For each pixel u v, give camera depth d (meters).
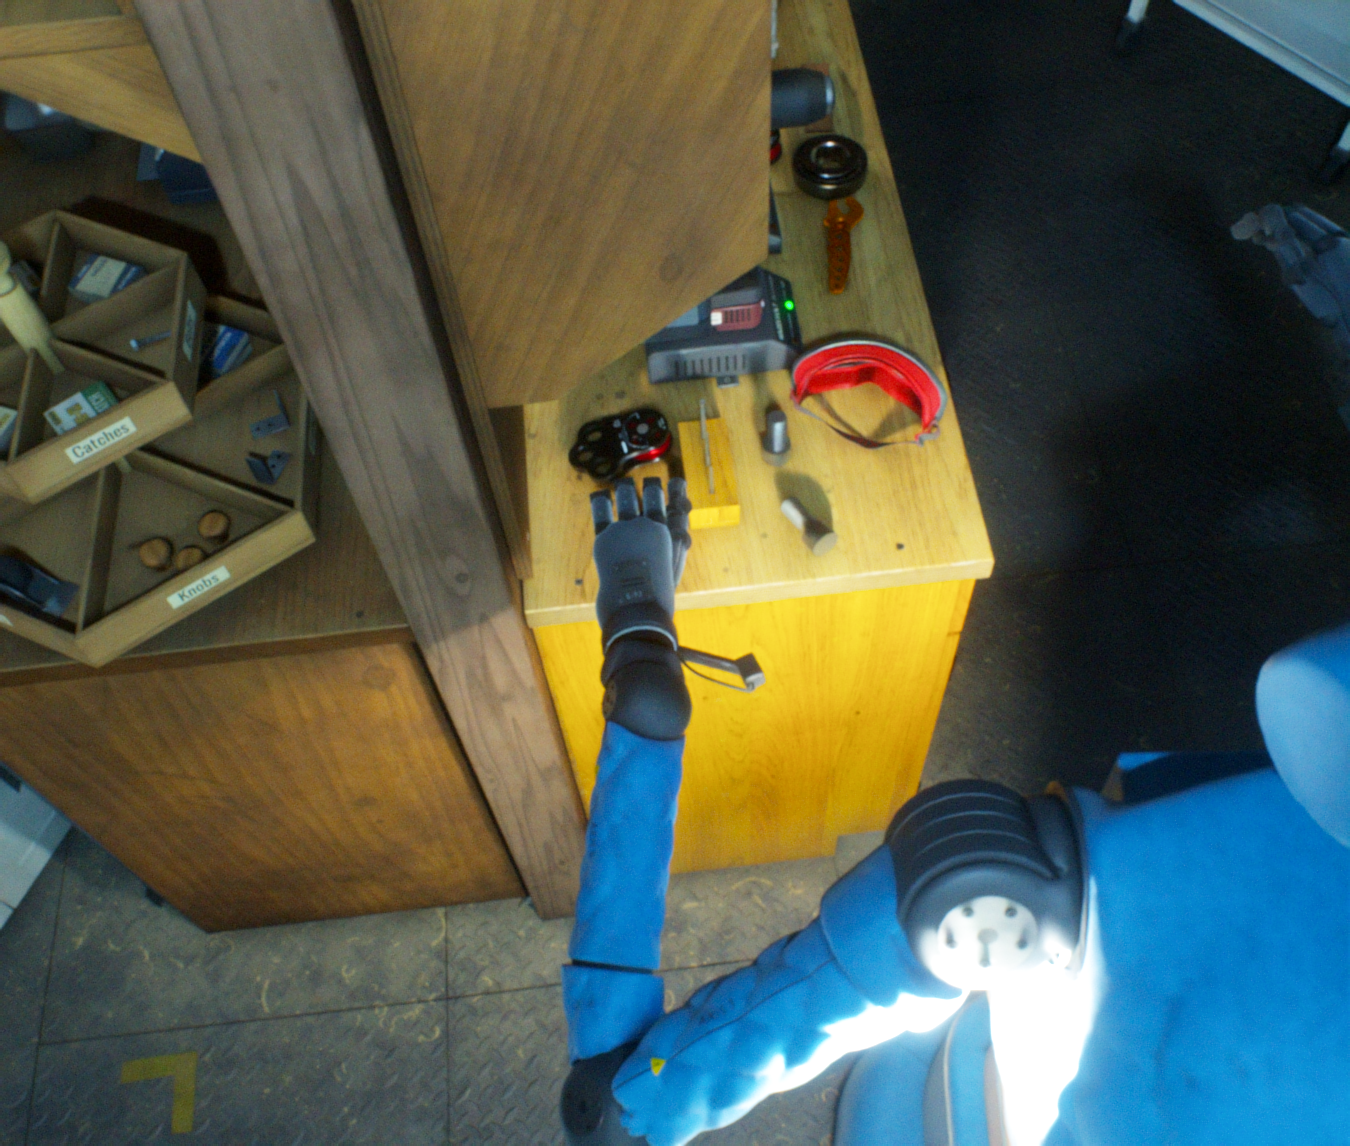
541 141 0.873
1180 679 2.259
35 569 1.322
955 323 2.677
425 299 0.938
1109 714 2.232
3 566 1.295
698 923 2.081
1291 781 0.720
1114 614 2.327
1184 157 2.888
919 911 0.826
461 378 1.063
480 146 0.872
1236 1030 0.741
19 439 1.189
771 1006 0.890
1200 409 2.544
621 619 1.126
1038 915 0.821
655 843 1.045
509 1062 1.986
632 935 1.019
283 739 1.552
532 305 1.002
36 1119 1.973
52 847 2.175
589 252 0.962
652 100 0.855
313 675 1.429
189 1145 1.946
